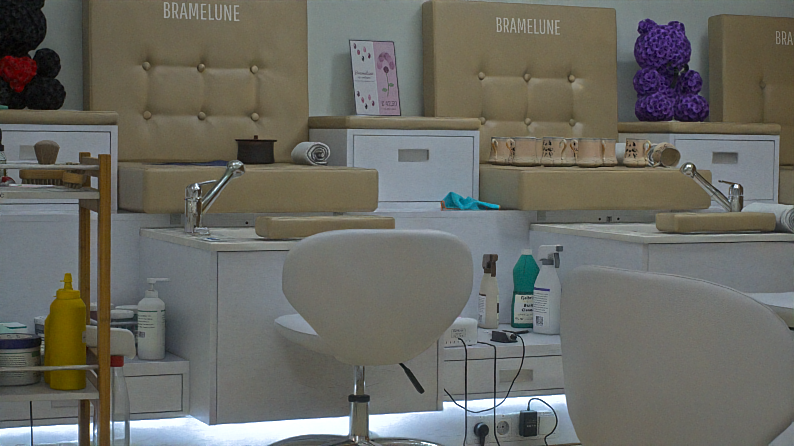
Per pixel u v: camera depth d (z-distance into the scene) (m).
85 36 5.164
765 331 1.943
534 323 4.921
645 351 2.034
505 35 5.728
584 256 4.869
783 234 4.774
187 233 4.398
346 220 4.242
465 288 3.870
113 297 4.633
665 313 2.009
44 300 4.553
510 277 5.155
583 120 5.858
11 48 4.955
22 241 4.520
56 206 4.763
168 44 5.227
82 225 2.958
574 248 4.921
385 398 4.282
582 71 5.856
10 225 4.504
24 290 4.529
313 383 4.196
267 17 5.366
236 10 5.323
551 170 5.133
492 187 5.248
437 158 5.261
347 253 3.729
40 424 4.083
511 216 5.144
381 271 3.739
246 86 5.335
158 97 5.212
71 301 2.719
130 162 5.146
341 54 5.602
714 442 1.986
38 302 4.546
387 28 5.667
